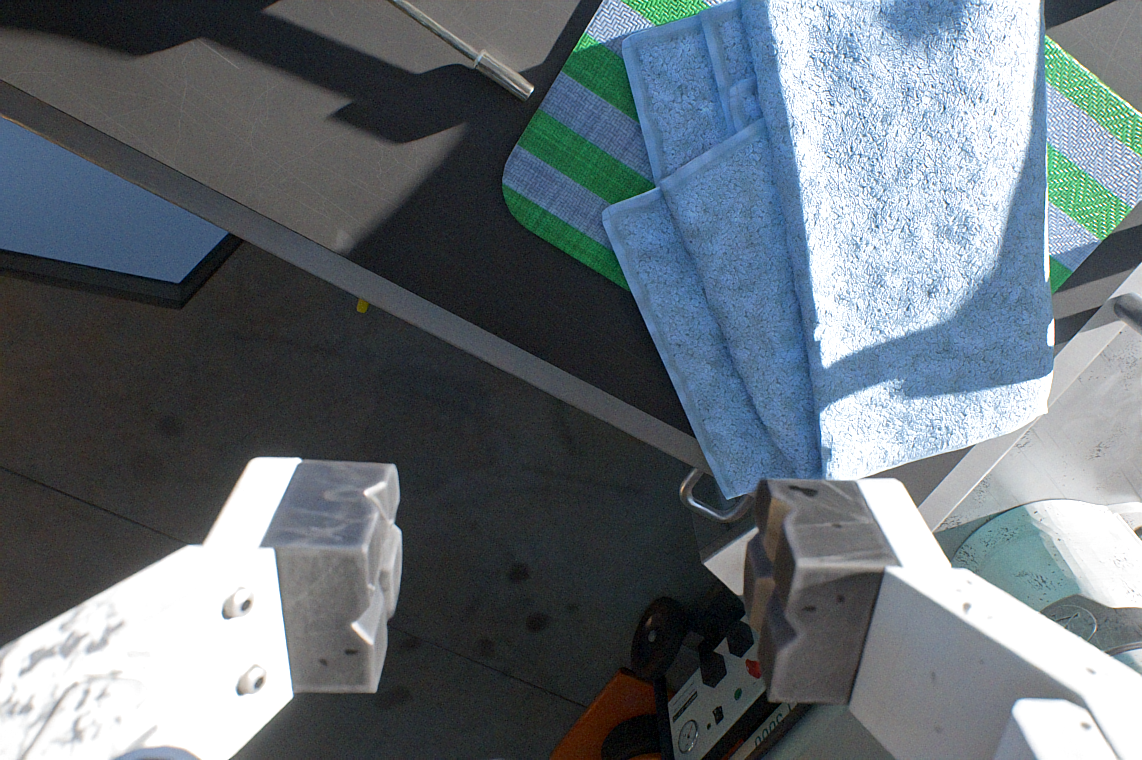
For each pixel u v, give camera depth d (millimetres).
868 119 424
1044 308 474
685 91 444
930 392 492
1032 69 423
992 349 480
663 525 1744
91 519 1713
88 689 65
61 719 63
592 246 484
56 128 456
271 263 1484
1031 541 679
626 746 1908
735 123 443
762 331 484
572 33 436
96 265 854
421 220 478
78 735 61
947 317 472
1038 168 445
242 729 85
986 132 428
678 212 455
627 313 505
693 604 1838
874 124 424
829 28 419
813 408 505
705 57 436
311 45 437
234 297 1510
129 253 891
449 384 1594
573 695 1950
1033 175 445
